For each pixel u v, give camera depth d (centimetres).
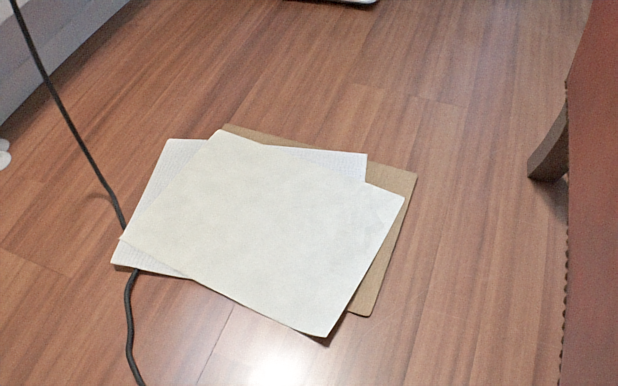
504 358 51.3
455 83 80.5
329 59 84.3
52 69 82.9
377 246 60.0
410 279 57.7
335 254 59.3
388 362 51.4
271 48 86.4
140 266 57.5
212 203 64.1
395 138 72.3
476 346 52.3
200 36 89.0
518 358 51.3
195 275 57.3
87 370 50.0
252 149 70.2
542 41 89.3
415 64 83.6
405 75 81.7
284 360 51.5
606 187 31.3
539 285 56.9
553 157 58.9
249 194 64.9
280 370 50.8
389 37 88.7
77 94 79.1
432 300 56.0
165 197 64.7
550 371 50.1
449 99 78.0
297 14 93.5
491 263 59.0
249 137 71.8
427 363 51.2
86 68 83.6
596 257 30.4
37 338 52.1
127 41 88.6
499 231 62.0
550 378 49.6
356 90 79.1
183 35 89.4
